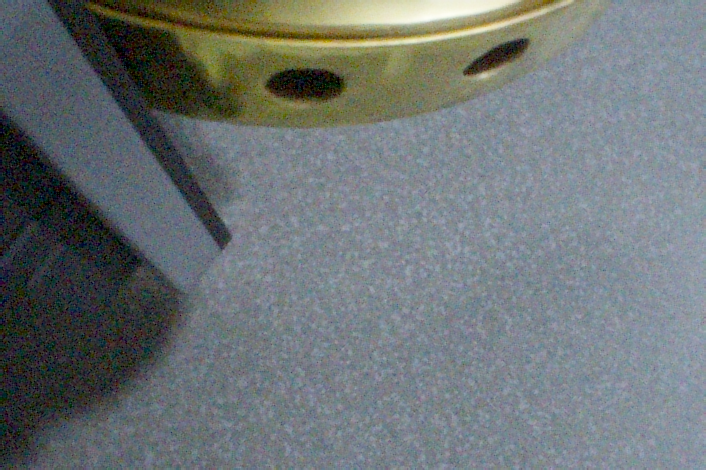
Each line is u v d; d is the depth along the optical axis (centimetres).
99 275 5.5
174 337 20.5
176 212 5.2
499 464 20.6
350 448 20.5
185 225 5.5
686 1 22.0
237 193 20.9
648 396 20.9
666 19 21.9
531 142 21.4
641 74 21.7
